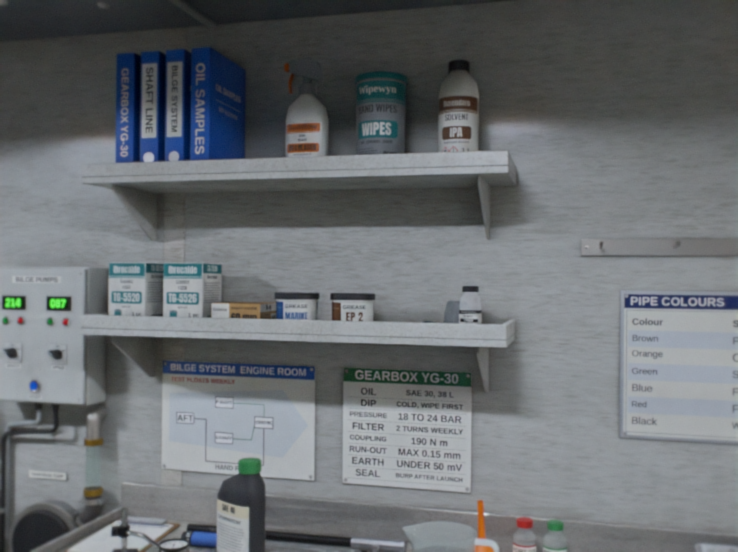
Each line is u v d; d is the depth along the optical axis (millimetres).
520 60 1715
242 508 1462
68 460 1997
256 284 1869
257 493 1470
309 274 1836
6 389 1936
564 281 1688
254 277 1871
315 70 1709
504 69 1724
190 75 1727
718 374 1605
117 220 1966
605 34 1670
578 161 1683
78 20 1880
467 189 1743
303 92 1709
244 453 1867
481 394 1731
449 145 1605
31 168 2031
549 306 1696
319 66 1718
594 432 1670
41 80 2026
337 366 1816
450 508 1747
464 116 1600
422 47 1771
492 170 1507
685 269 1626
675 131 1633
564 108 1691
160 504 1911
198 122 1689
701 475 1615
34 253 2027
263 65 1869
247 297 1875
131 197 1823
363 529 1780
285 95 1854
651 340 1638
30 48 2035
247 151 1878
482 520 1584
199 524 1803
